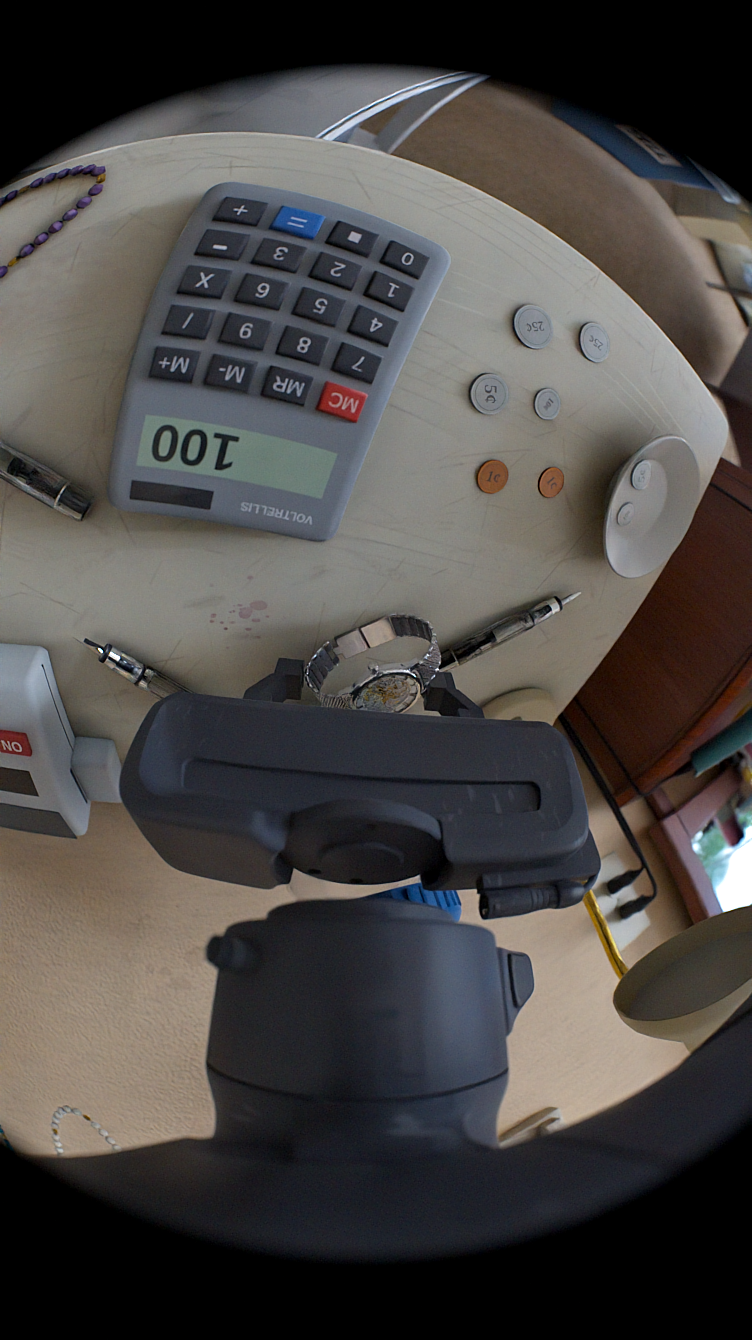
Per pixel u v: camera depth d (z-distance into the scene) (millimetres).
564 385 139
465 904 310
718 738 332
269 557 175
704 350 621
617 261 431
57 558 137
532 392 141
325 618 211
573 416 152
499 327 115
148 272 67
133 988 174
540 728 168
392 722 163
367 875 134
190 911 243
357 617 216
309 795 132
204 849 113
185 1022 169
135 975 184
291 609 200
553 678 324
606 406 149
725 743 320
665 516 202
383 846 119
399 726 162
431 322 111
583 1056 178
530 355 126
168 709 152
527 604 245
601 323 111
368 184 56
